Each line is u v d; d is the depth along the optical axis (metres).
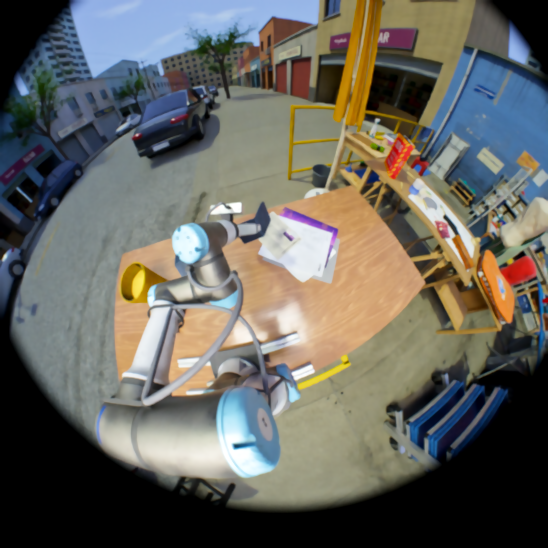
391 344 0.687
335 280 0.483
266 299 0.445
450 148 1.808
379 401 0.381
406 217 1.520
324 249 0.563
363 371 0.592
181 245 0.177
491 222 0.572
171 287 0.180
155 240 1.302
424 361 0.490
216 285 0.193
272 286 0.475
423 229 1.389
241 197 1.717
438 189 1.984
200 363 0.060
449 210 0.686
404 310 0.850
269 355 0.323
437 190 1.958
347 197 0.756
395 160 0.812
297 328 0.381
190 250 0.176
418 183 0.705
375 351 0.681
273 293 0.459
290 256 0.547
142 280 0.337
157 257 0.515
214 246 0.211
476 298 0.440
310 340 0.353
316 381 0.592
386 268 0.494
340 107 0.698
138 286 0.321
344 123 0.809
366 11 0.216
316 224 0.643
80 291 0.657
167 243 0.565
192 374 0.052
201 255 0.185
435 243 1.241
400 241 1.305
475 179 1.420
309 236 0.603
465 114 1.145
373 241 0.580
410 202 0.727
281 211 0.691
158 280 0.371
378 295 0.429
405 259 0.510
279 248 0.568
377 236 0.596
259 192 1.770
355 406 0.401
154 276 0.360
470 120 1.096
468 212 1.562
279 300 0.443
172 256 0.526
